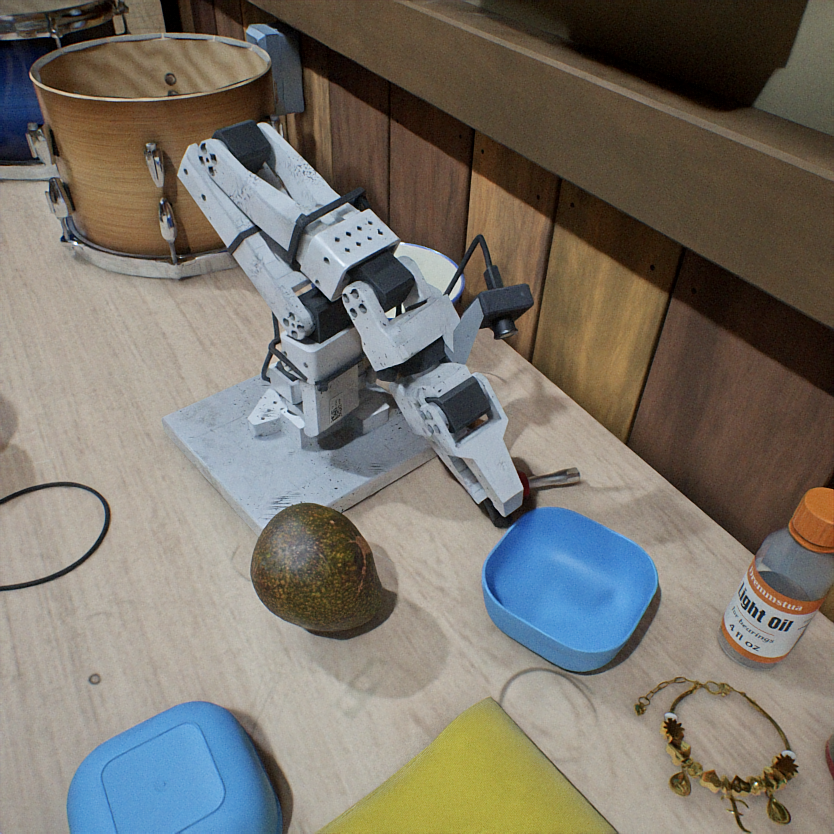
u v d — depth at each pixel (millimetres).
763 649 445
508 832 372
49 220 911
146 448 603
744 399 510
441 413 438
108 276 812
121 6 999
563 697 445
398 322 440
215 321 749
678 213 451
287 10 847
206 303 774
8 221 906
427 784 396
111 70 874
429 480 583
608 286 595
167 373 681
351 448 583
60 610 483
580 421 643
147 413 637
